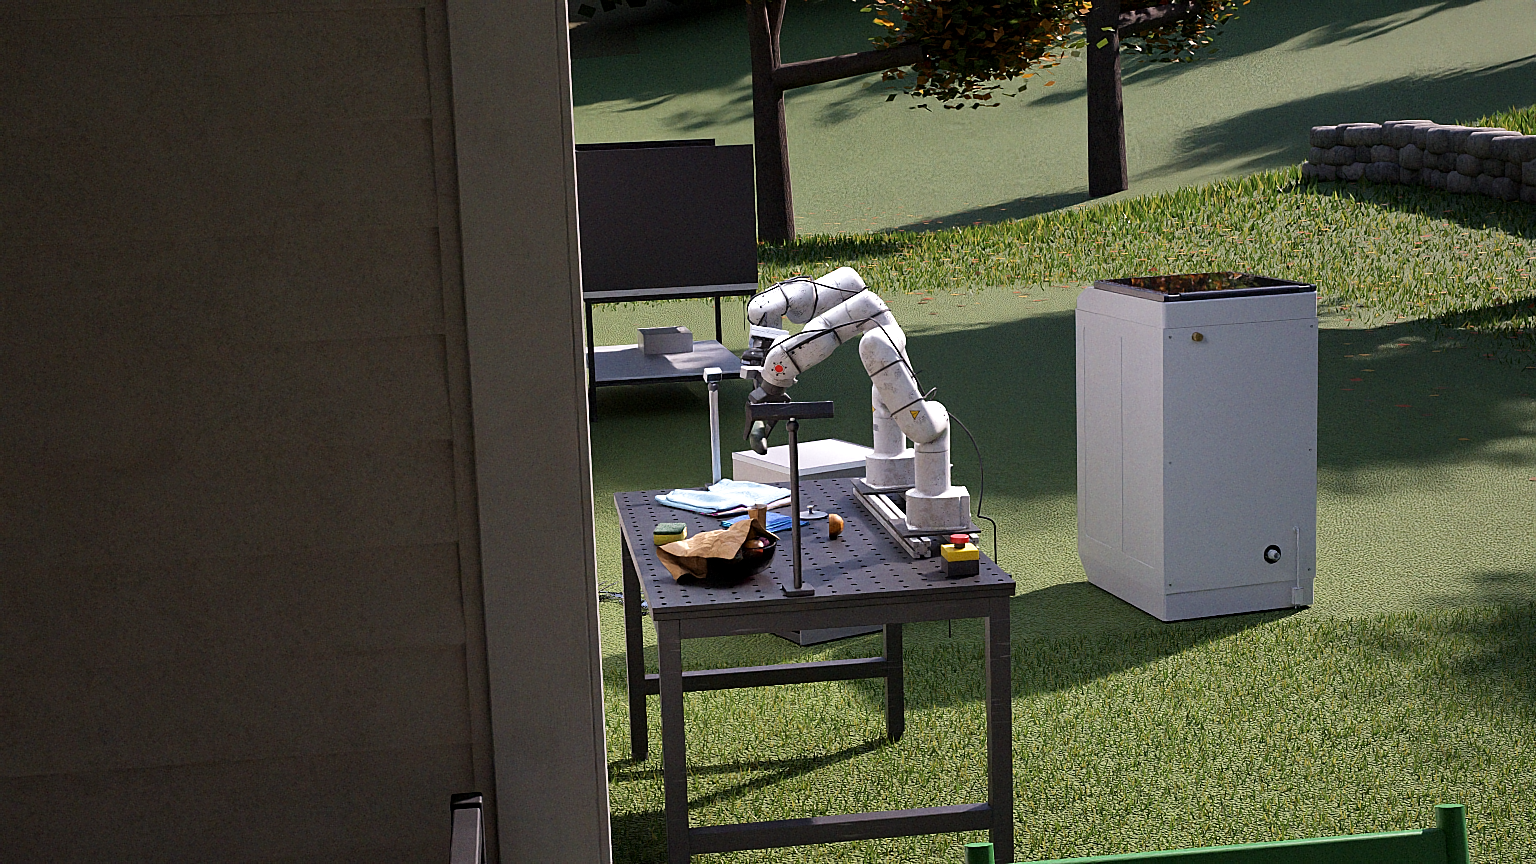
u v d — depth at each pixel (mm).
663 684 4205
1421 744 5338
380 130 1914
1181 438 6483
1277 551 6924
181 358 1925
